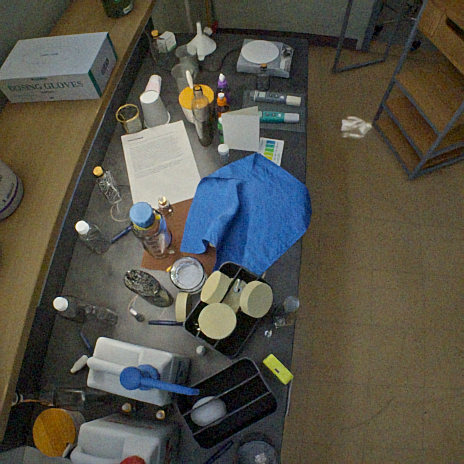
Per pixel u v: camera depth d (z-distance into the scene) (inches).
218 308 26.97
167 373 23.83
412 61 96.29
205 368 31.48
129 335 33.06
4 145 22.56
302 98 44.44
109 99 24.58
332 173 80.35
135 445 21.37
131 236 37.52
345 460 55.20
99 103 23.50
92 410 30.02
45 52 22.80
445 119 63.12
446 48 52.54
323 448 56.43
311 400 60.32
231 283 28.72
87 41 22.88
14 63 22.61
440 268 69.26
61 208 20.24
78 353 32.41
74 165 21.32
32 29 25.95
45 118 23.33
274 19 94.30
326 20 91.54
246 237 36.73
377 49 98.83
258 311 27.88
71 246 36.64
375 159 81.51
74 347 32.67
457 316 64.67
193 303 34.18
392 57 97.14
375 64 95.84
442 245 71.39
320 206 76.95
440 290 67.27
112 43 24.24
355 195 77.66
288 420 59.03
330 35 96.12
